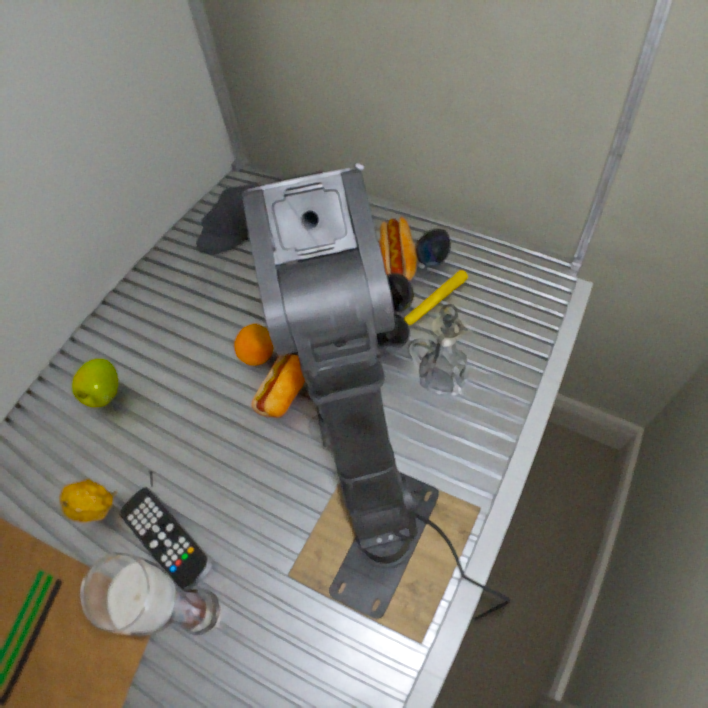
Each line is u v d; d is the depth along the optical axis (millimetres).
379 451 426
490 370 766
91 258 795
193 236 940
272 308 309
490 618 1254
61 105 616
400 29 751
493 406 730
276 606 586
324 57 859
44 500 664
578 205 895
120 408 748
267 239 314
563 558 1333
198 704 519
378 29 766
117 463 685
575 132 775
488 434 706
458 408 729
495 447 696
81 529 643
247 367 782
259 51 901
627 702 697
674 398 1187
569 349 786
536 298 838
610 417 1396
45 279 719
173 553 597
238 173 1046
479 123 847
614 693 763
